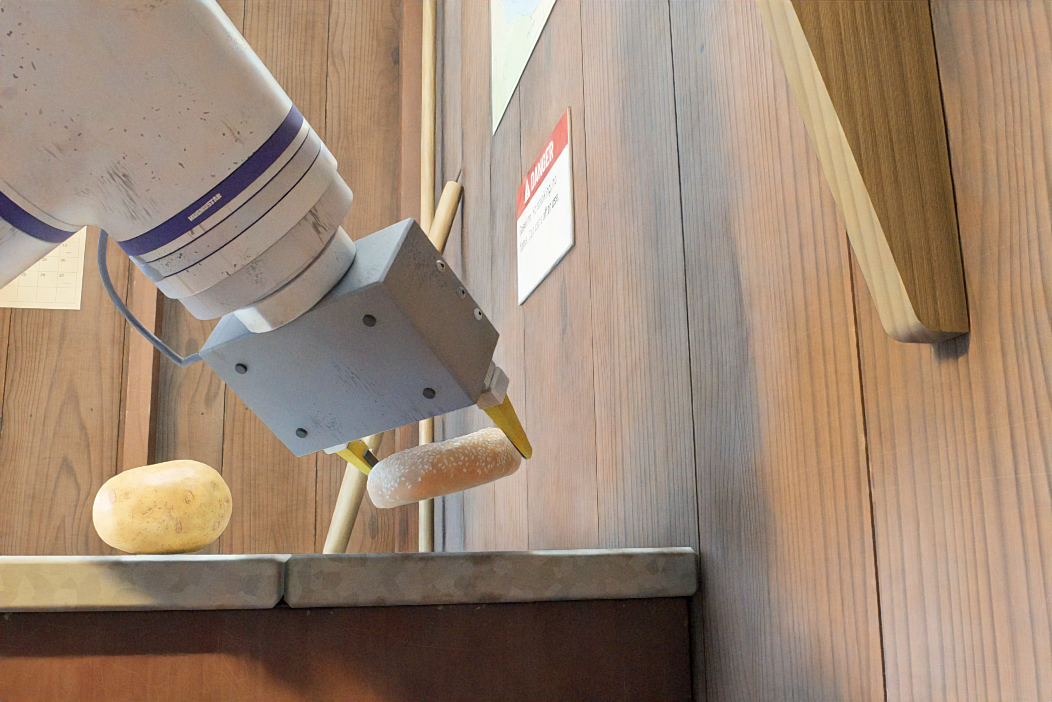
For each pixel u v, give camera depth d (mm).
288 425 500
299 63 1977
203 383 1809
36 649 452
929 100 324
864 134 315
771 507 442
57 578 443
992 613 295
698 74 539
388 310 431
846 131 314
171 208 388
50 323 1769
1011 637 286
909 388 341
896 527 346
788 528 425
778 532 434
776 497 437
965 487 310
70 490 1719
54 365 1756
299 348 460
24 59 352
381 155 1976
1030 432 282
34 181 372
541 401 882
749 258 471
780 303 439
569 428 786
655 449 592
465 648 496
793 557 420
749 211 472
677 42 571
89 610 447
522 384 962
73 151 371
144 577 452
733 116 493
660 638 520
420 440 1480
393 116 1999
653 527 591
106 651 459
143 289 1731
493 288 1127
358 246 466
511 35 1053
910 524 338
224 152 387
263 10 1983
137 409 1688
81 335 1777
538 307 903
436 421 1588
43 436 1727
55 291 1780
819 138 327
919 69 326
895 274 309
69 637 456
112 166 377
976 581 303
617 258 675
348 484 1244
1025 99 286
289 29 1987
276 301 435
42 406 1737
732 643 477
